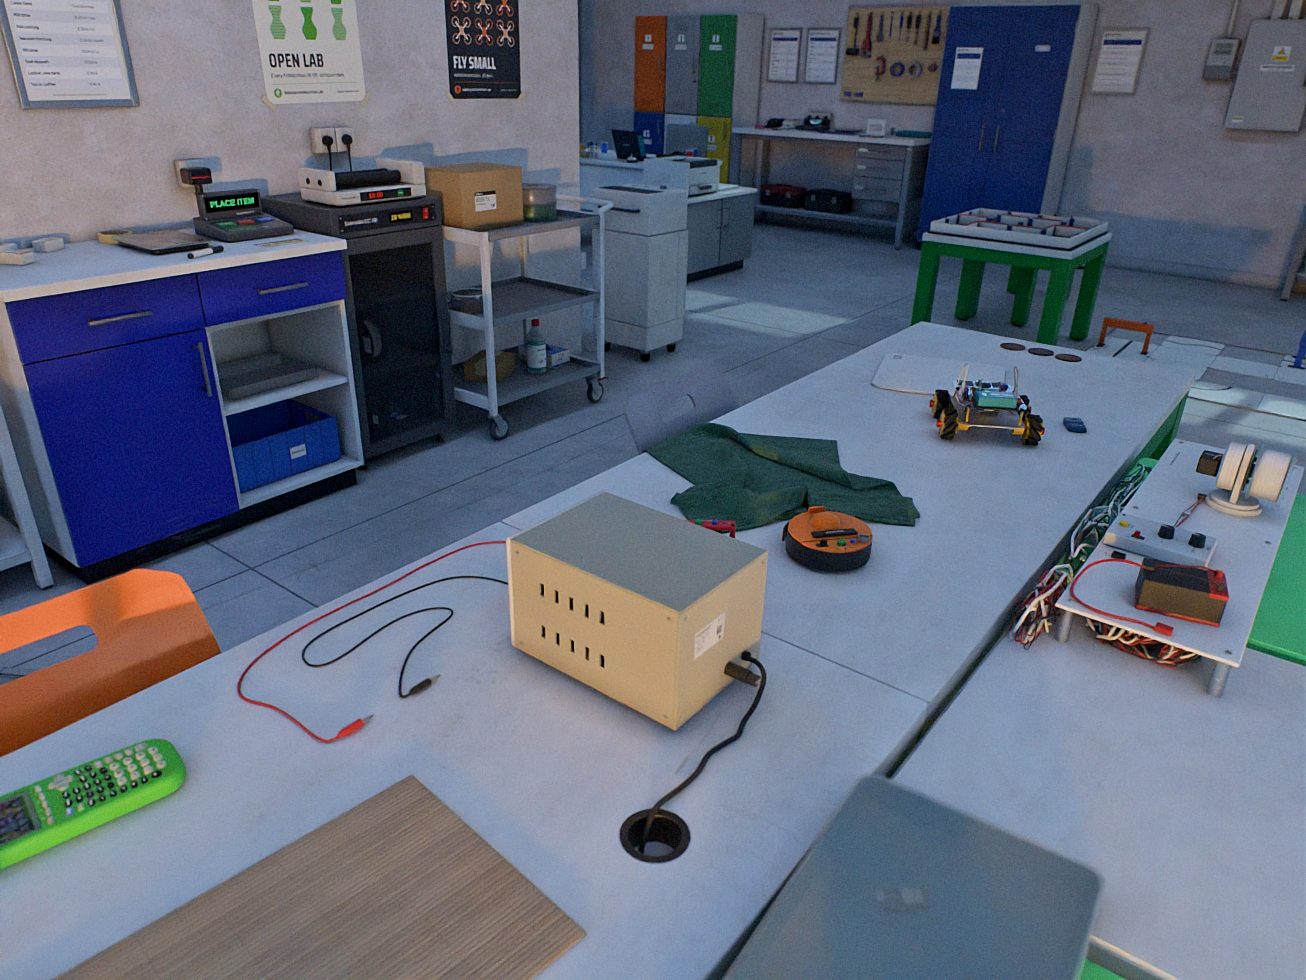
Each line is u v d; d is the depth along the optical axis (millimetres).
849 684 1146
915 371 2303
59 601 1204
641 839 927
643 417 1951
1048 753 1068
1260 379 4852
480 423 4031
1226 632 1195
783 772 1002
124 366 2614
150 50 2925
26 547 2665
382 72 3590
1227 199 6914
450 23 3770
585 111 10316
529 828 921
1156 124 7036
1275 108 6458
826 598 1329
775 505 1576
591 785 978
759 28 8654
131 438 2686
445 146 3922
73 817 894
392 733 1046
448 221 3594
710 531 1144
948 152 7585
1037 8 6855
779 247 8022
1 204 2726
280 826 917
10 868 863
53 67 2728
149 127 2986
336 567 2878
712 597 1023
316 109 3419
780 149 9013
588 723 1068
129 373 2630
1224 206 6940
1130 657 1247
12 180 2731
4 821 888
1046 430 1966
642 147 7078
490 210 3641
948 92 7433
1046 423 2005
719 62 8589
